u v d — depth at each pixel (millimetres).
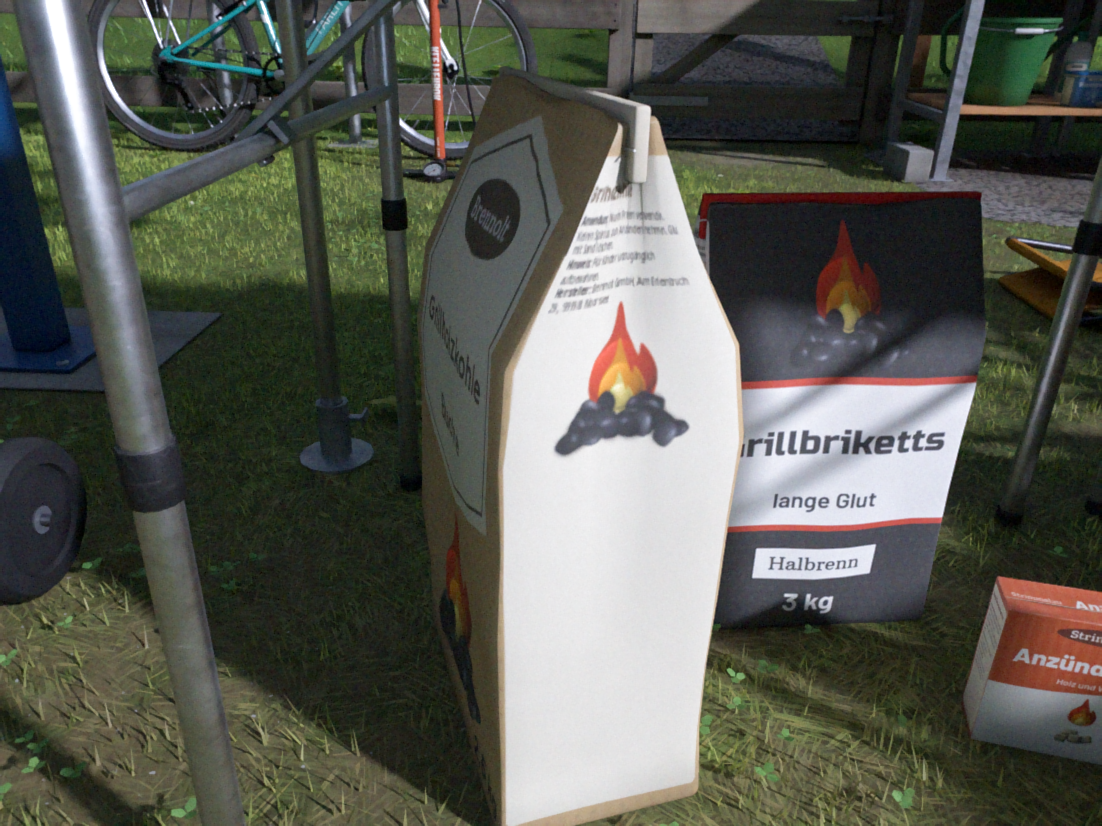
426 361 651
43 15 304
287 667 732
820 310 677
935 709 704
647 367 466
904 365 686
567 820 592
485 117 606
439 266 600
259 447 1089
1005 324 1559
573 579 503
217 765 463
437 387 619
